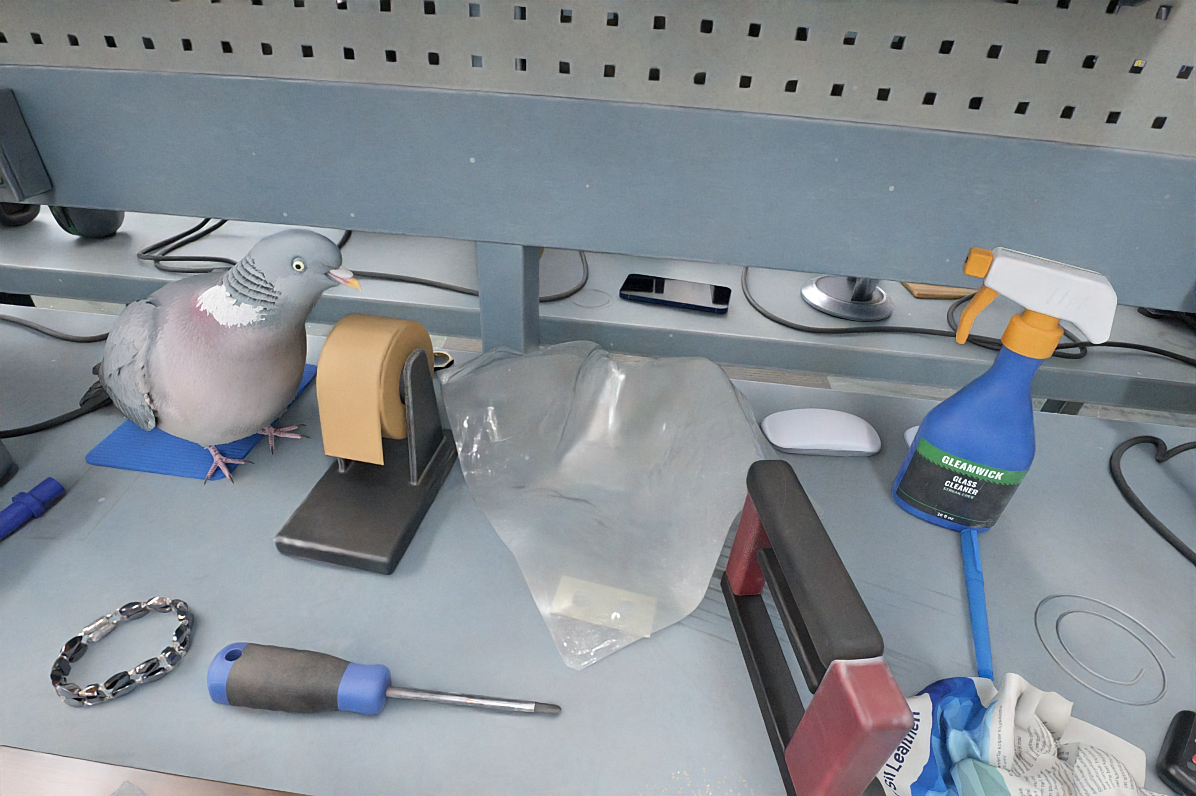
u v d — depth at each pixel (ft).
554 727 1.148
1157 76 1.515
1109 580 1.507
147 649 1.222
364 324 1.413
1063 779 1.030
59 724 1.089
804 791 0.982
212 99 1.809
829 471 1.797
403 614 1.329
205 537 1.468
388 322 1.429
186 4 1.666
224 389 1.369
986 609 1.419
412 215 1.958
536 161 1.818
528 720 1.156
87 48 1.760
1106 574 1.523
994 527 1.642
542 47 1.642
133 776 0.972
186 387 1.363
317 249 1.283
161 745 1.074
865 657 0.886
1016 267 1.277
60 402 1.860
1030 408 1.420
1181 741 1.125
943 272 1.876
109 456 1.661
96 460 1.645
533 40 1.635
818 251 1.882
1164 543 1.621
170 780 0.972
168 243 2.886
